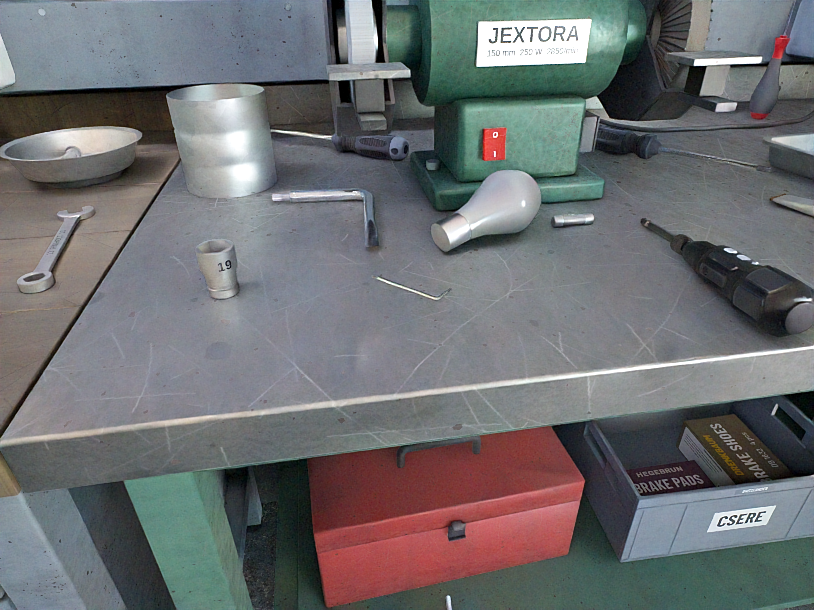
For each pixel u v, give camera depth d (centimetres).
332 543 80.2
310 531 100.6
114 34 68.6
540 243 47.8
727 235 48.8
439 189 53.6
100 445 29.1
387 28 49.3
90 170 60.0
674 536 91.7
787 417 124.7
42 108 80.3
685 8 49.6
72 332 36.7
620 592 90.0
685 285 41.1
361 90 43.7
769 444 109.6
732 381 34.8
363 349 34.6
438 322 37.2
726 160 62.5
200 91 61.1
